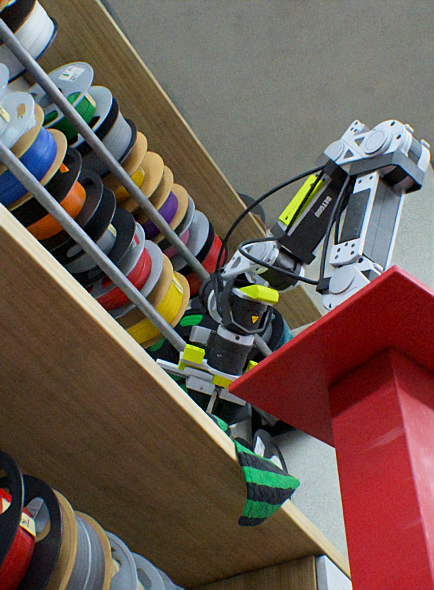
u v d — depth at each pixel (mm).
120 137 1781
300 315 2520
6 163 1405
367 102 2610
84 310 1039
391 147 1256
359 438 1000
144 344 1737
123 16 2409
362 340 1023
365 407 1015
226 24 2428
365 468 971
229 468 1278
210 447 1240
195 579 1516
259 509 1253
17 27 1575
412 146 1262
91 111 1753
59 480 1295
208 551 1448
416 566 859
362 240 1195
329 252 2737
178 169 2144
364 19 2423
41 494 967
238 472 1286
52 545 913
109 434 1215
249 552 1452
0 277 999
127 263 1645
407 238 2606
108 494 1323
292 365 1054
